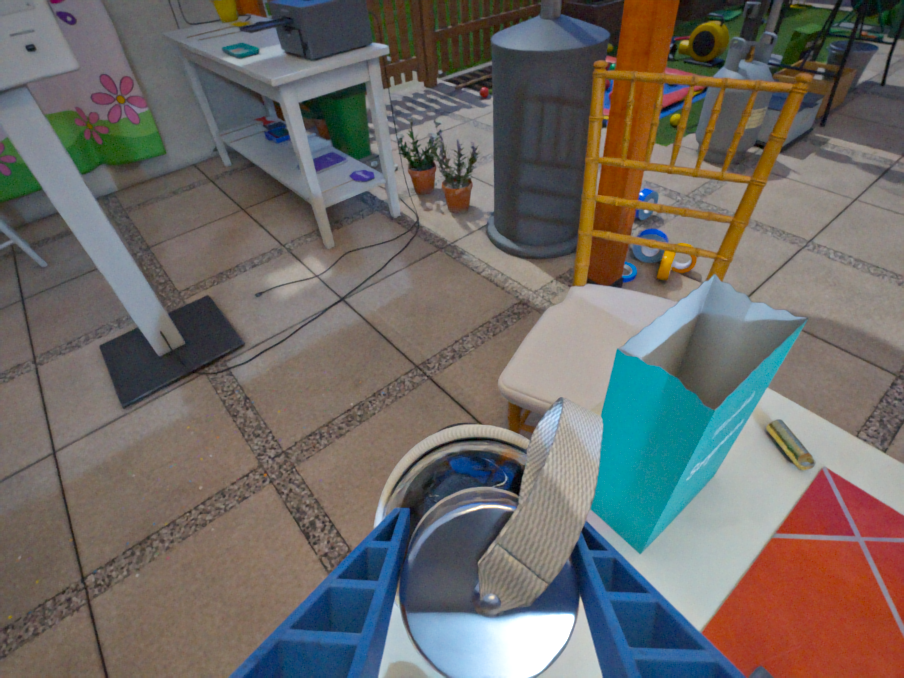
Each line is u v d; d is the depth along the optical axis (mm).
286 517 1267
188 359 1705
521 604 104
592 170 1010
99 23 2365
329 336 1769
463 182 2327
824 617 374
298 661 85
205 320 1857
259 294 1973
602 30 1602
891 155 2460
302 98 1775
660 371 306
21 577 1195
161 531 1265
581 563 112
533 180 1814
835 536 418
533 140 1710
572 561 110
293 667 85
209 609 1112
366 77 1890
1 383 1725
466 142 2954
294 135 1825
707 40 3612
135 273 1527
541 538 104
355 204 2486
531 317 1758
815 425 502
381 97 1971
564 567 109
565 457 121
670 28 1228
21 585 1180
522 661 106
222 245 2297
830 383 1442
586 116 1678
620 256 1710
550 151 1726
